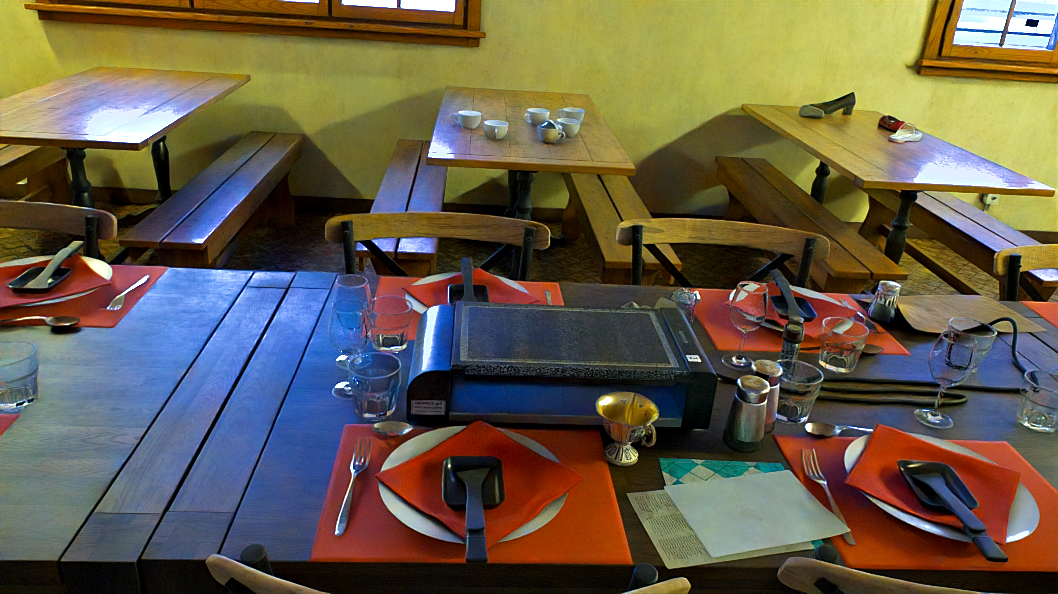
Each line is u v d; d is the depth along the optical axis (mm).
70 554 955
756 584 1026
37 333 1442
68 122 2968
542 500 1063
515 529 1010
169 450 1154
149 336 1460
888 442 1256
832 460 1241
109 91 3523
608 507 1101
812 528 1087
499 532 1003
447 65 4226
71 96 3379
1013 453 1293
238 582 841
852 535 1081
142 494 1063
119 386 1300
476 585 1001
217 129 4296
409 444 1166
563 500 1071
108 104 3287
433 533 997
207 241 2806
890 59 4339
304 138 4341
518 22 4157
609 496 1123
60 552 957
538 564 993
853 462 1201
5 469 1091
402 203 3297
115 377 1324
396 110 4307
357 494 1091
